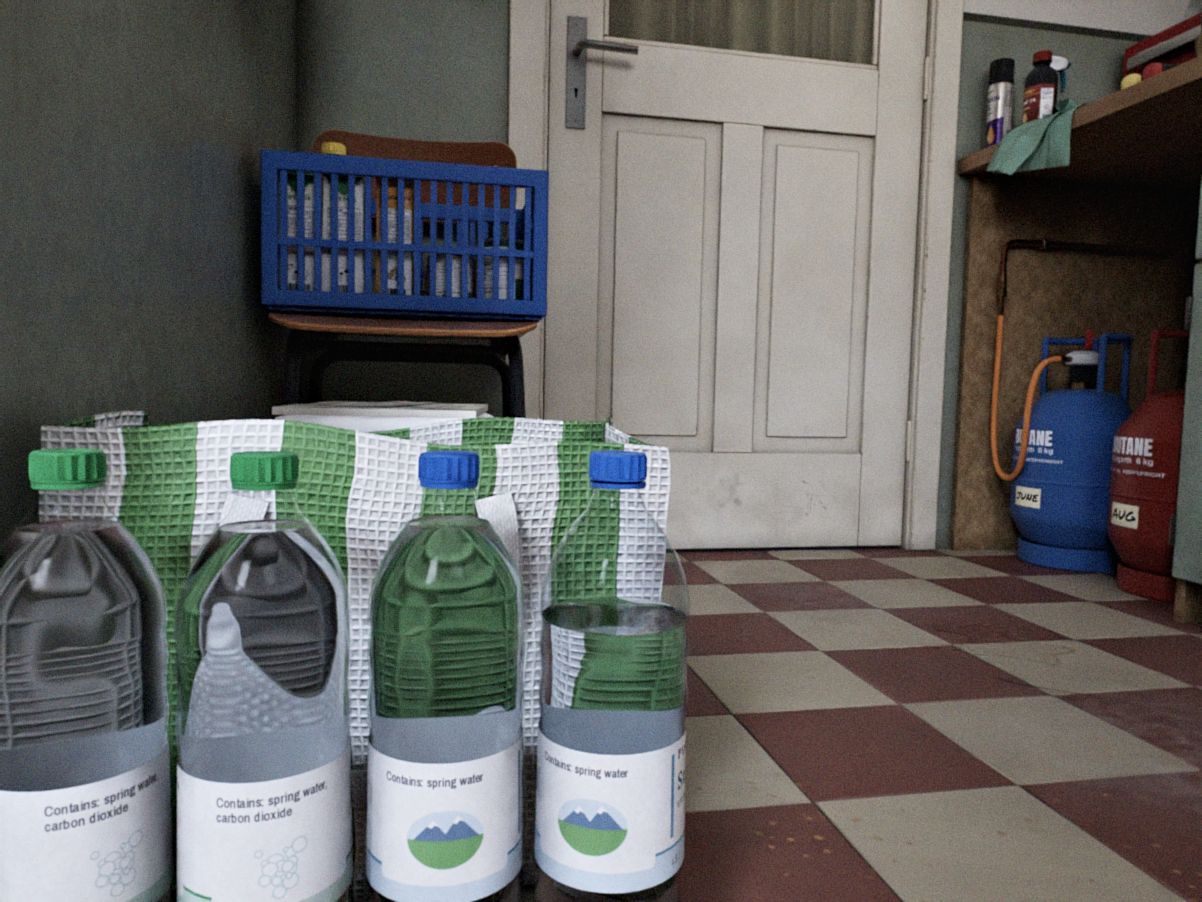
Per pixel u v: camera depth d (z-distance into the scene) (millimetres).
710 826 692
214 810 416
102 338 672
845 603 1439
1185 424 1329
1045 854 660
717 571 1671
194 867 422
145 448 518
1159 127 1539
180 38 873
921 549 1946
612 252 1784
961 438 1934
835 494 1918
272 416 1391
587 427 776
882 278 1899
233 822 415
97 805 413
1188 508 1323
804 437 1904
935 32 1861
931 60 1867
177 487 519
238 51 1132
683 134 1795
